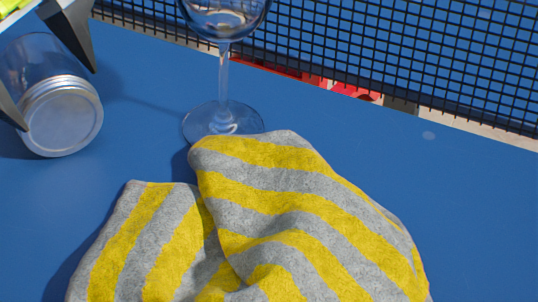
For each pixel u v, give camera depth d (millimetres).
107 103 920
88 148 877
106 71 953
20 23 1003
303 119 913
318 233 724
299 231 723
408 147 891
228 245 759
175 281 732
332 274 700
